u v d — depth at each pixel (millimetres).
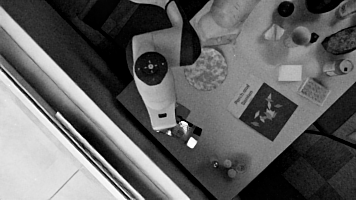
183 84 1014
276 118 993
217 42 986
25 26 929
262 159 1011
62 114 739
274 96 989
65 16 1782
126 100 1034
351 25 957
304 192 1746
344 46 876
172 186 730
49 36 1081
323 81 977
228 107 1003
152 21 1276
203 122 1018
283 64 984
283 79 965
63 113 739
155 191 734
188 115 1020
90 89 961
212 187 1031
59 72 732
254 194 1513
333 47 906
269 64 987
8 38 737
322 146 1719
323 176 1731
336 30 962
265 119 996
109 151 736
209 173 1029
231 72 999
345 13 900
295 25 972
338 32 902
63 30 1398
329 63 924
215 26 896
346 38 858
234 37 978
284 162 1743
